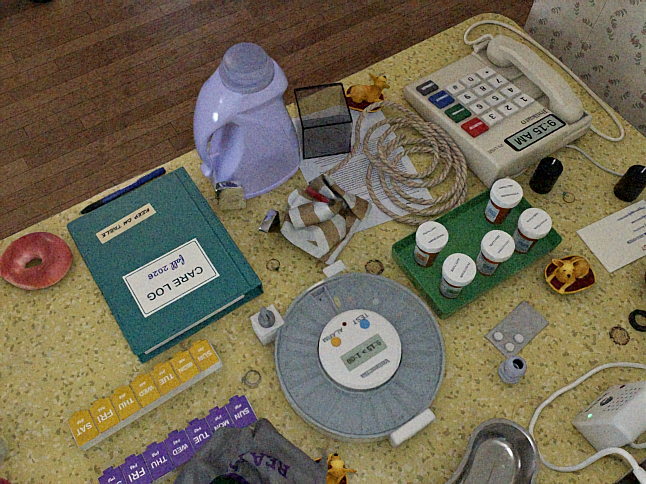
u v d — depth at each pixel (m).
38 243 0.837
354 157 0.948
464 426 0.749
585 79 1.094
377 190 0.918
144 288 0.799
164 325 0.774
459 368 0.785
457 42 1.076
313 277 0.846
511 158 0.873
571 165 0.946
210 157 0.852
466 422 0.751
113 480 0.691
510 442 0.734
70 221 0.886
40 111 1.940
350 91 0.977
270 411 0.755
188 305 0.788
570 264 0.789
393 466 0.725
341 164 0.931
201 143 0.800
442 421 0.751
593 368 0.787
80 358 0.785
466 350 0.797
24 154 1.856
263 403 0.759
